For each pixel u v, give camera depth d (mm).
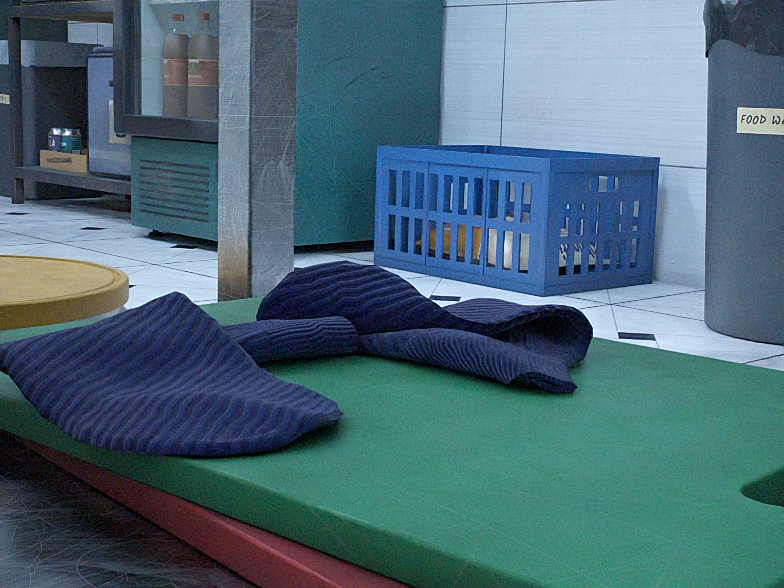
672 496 368
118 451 400
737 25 1953
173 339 493
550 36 2847
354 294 561
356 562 341
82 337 474
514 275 2462
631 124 2702
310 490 363
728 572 309
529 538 329
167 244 3047
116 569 372
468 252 2557
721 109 2018
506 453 407
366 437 421
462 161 2543
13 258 1010
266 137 788
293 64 795
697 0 2553
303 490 363
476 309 604
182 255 2855
